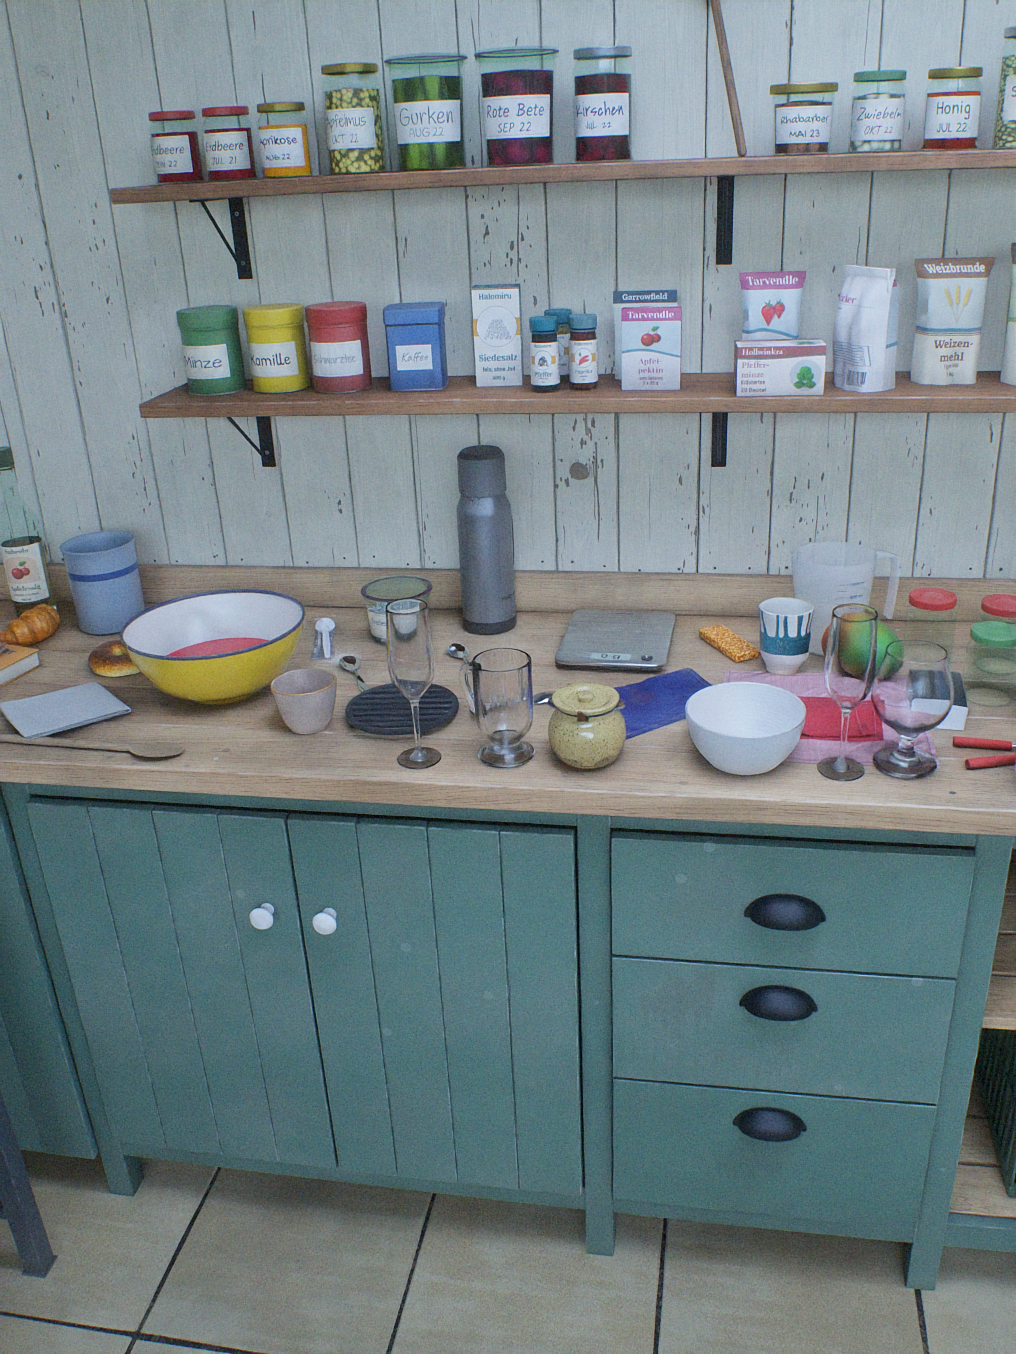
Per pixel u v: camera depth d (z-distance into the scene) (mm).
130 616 1977
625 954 1559
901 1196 1655
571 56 1638
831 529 1858
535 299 1789
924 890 1439
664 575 1916
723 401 1606
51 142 1814
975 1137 1834
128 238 1858
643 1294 1771
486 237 1763
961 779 1408
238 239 1822
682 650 1804
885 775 1426
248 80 1726
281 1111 1801
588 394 1663
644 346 1652
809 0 1558
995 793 1375
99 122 1789
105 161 1813
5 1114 1730
